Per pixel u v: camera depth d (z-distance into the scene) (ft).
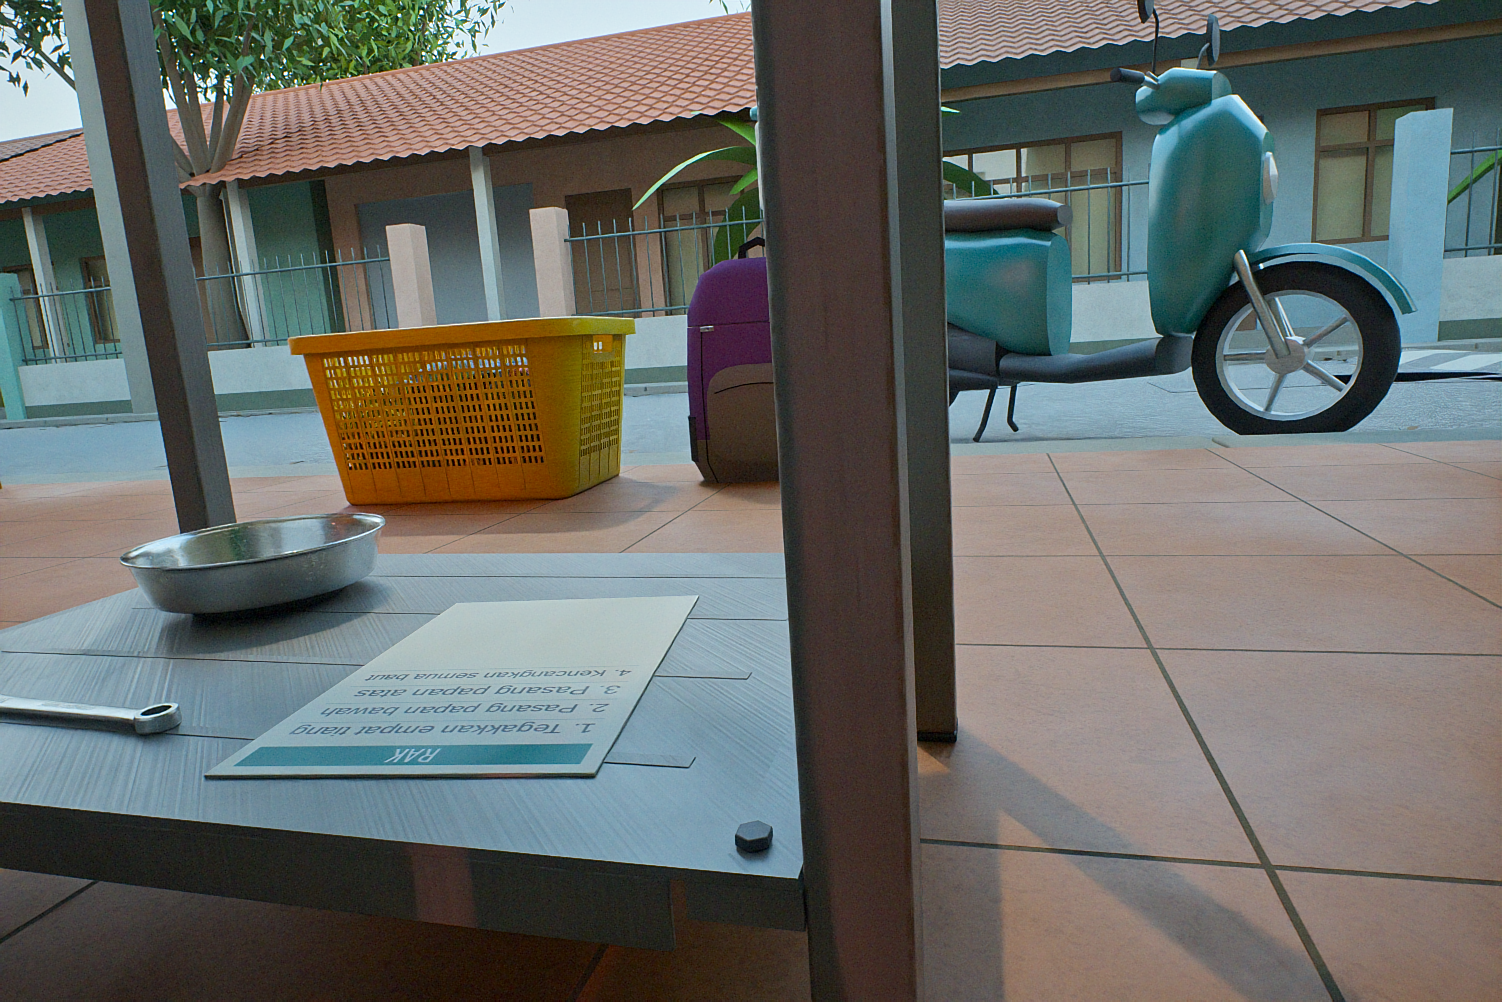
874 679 0.720
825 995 0.789
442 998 1.200
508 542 4.164
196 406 2.203
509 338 4.946
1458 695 1.909
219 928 1.383
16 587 3.889
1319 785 1.589
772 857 0.807
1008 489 4.677
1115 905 1.301
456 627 1.554
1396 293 7.162
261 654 1.489
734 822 0.871
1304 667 2.115
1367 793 1.551
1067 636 2.433
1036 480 4.892
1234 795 1.576
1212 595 2.701
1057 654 2.305
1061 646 2.360
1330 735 1.771
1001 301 9.147
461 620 1.594
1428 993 1.092
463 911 0.873
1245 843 1.431
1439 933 1.195
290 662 1.435
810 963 0.789
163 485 7.366
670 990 1.189
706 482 5.594
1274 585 2.758
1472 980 1.108
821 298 0.672
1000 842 1.481
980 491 4.673
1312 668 2.106
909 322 1.708
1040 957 1.204
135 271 2.133
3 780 1.067
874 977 0.773
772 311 0.685
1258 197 7.623
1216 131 7.526
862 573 0.705
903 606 0.711
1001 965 1.194
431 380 5.540
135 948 1.346
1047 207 8.894
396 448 5.382
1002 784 1.669
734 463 5.401
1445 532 3.245
